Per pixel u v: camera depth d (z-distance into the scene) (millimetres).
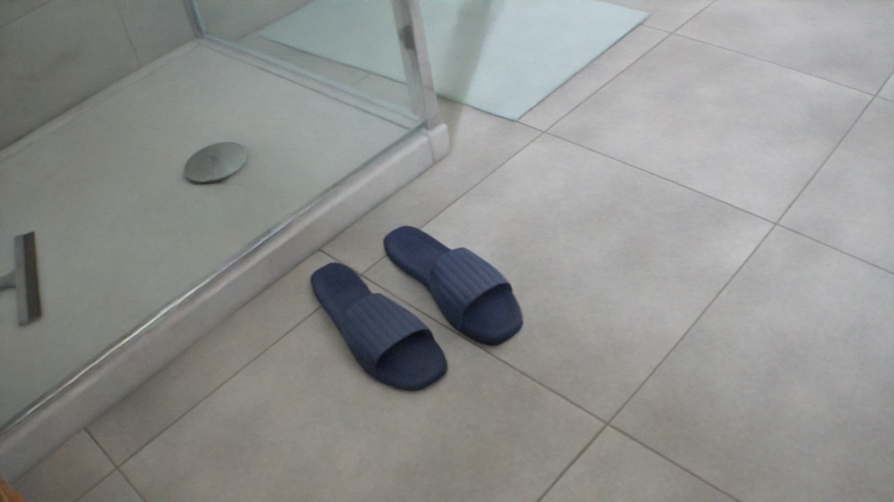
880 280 1042
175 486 956
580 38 1647
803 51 1517
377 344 1025
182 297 1109
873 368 936
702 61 1532
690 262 1124
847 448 861
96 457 1005
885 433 865
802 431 889
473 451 942
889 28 1552
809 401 918
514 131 1432
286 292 1197
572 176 1310
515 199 1286
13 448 964
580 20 1710
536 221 1238
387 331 1034
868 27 1564
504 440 947
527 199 1282
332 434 988
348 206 1266
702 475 870
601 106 1455
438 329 1098
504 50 1650
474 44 1688
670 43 1601
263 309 1176
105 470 987
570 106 1469
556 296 1113
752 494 841
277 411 1028
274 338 1128
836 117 1337
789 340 992
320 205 1239
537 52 1625
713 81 1472
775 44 1550
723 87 1452
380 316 1051
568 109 1462
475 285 1075
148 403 1066
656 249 1154
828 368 949
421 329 1041
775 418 909
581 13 1735
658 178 1276
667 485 868
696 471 875
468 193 1314
